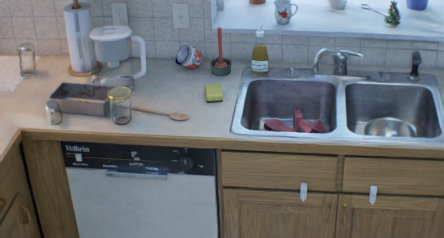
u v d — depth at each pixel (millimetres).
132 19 2962
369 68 2913
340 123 2542
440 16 2990
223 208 2670
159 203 2695
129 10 2941
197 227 2736
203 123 2572
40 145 2647
